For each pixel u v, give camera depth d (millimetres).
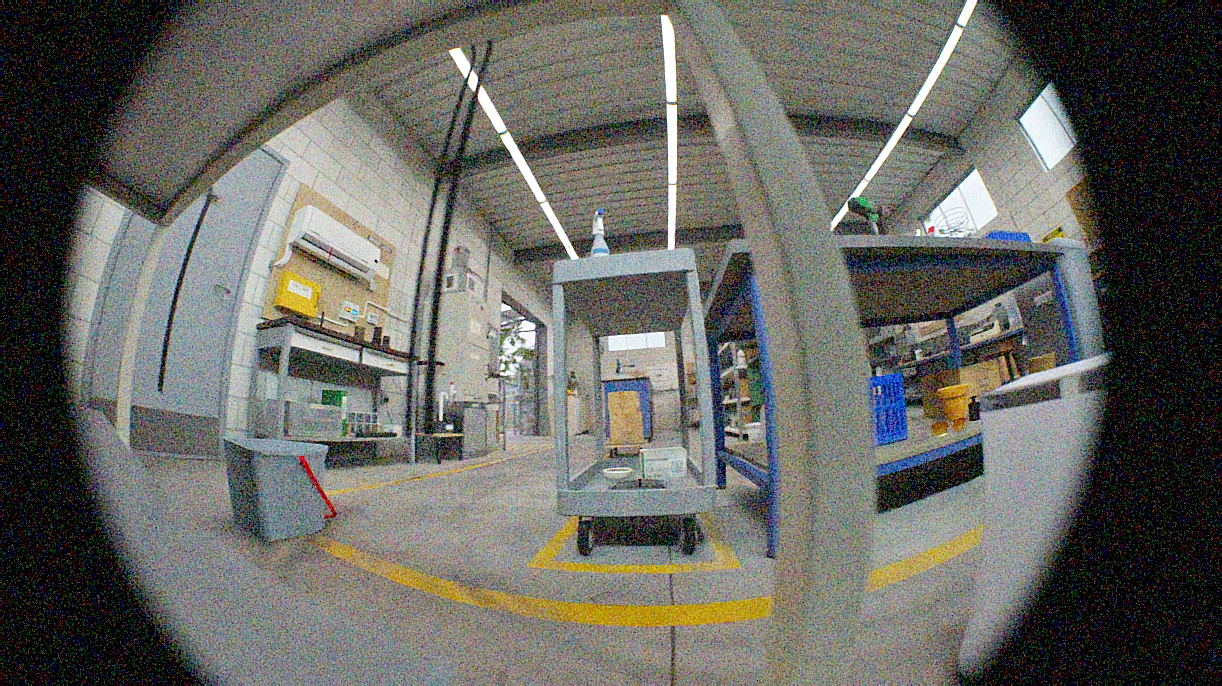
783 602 107
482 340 3420
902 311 1289
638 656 357
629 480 1049
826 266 124
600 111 3095
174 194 319
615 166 3974
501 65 2452
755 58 2291
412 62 262
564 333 945
